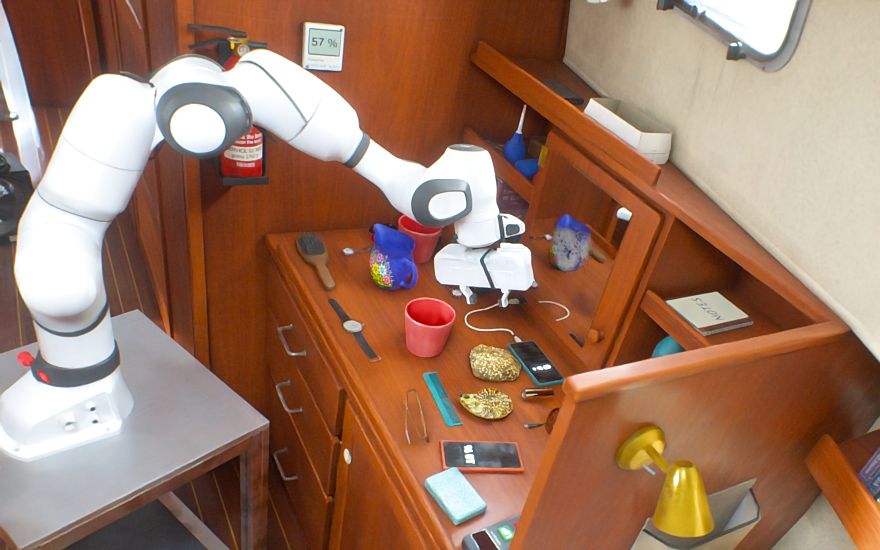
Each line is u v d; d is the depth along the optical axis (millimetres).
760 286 1397
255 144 1441
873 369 1122
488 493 1189
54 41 3492
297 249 1648
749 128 1107
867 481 1104
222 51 1377
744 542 1387
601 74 1593
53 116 3586
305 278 1573
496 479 1219
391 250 1634
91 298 1011
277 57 993
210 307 1740
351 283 1600
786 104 1015
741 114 1121
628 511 983
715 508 1154
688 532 785
